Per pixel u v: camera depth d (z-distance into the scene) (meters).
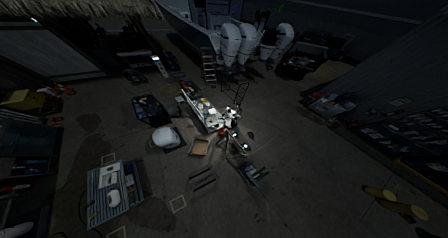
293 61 5.621
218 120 2.861
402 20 6.050
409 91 2.860
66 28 5.903
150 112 2.816
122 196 1.768
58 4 2.483
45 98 3.386
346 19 7.570
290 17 10.034
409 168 3.180
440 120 2.725
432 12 5.376
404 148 3.318
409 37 2.485
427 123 2.806
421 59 2.508
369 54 7.577
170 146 2.795
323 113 4.191
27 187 2.176
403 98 2.982
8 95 2.777
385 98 3.241
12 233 1.656
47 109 3.259
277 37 3.636
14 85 3.207
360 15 7.042
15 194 2.080
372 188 2.710
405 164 3.220
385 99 3.262
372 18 6.759
